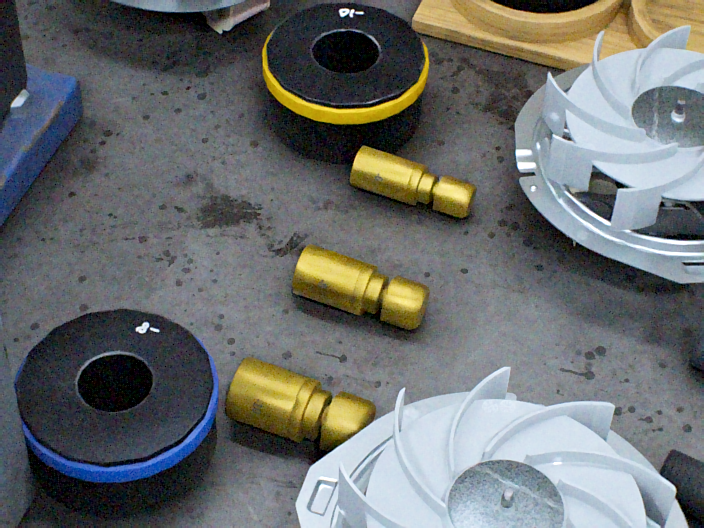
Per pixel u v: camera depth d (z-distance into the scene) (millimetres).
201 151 950
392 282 847
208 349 846
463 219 918
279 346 849
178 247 896
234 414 797
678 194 828
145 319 796
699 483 766
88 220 908
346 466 739
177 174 936
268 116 965
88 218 909
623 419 823
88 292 871
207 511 777
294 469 795
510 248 904
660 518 711
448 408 728
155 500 768
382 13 968
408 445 713
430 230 912
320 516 719
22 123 918
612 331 864
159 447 743
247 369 795
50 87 940
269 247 898
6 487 735
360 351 849
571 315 871
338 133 927
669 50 908
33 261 885
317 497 729
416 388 833
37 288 872
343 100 913
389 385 834
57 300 866
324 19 963
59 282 875
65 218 909
